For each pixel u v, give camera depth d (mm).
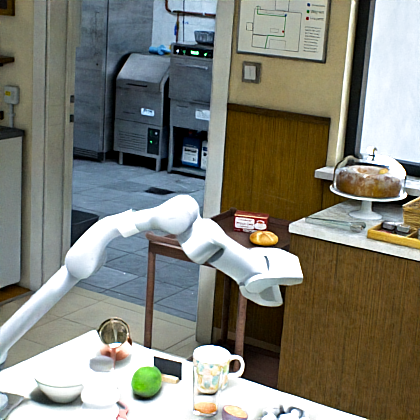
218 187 4197
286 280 1903
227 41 4038
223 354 2241
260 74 3993
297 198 3991
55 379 2163
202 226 1814
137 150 7992
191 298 4993
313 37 3817
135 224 1849
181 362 2220
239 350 3317
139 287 5108
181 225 1809
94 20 7740
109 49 7897
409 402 3221
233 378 2287
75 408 2081
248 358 3958
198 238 1812
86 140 8093
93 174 7716
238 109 4056
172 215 1808
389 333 3215
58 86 4712
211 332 4364
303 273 3356
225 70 4069
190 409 2115
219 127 4138
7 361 4077
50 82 4656
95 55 7876
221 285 4285
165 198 7079
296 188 3985
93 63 7903
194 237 1817
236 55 4040
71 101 4833
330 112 3849
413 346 3175
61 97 4747
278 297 1970
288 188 4006
